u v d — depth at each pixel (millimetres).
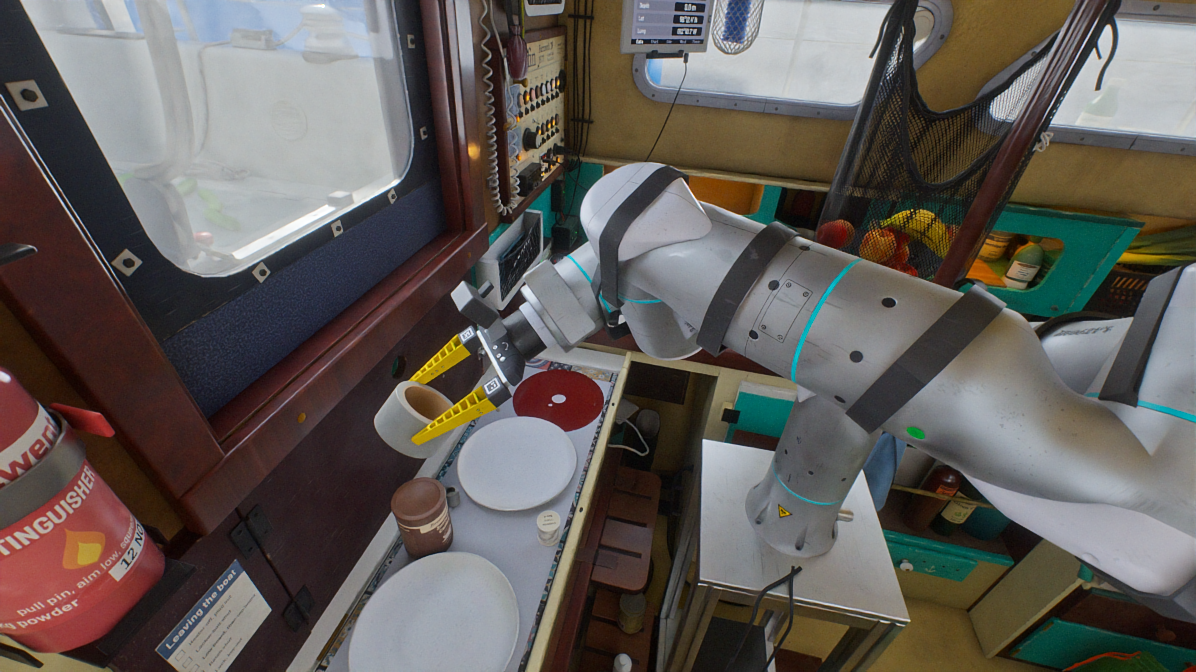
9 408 266
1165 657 1310
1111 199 1249
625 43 967
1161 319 272
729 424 1278
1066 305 1387
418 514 705
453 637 667
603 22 1223
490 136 976
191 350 485
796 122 1287
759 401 1212
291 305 599
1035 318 1525
